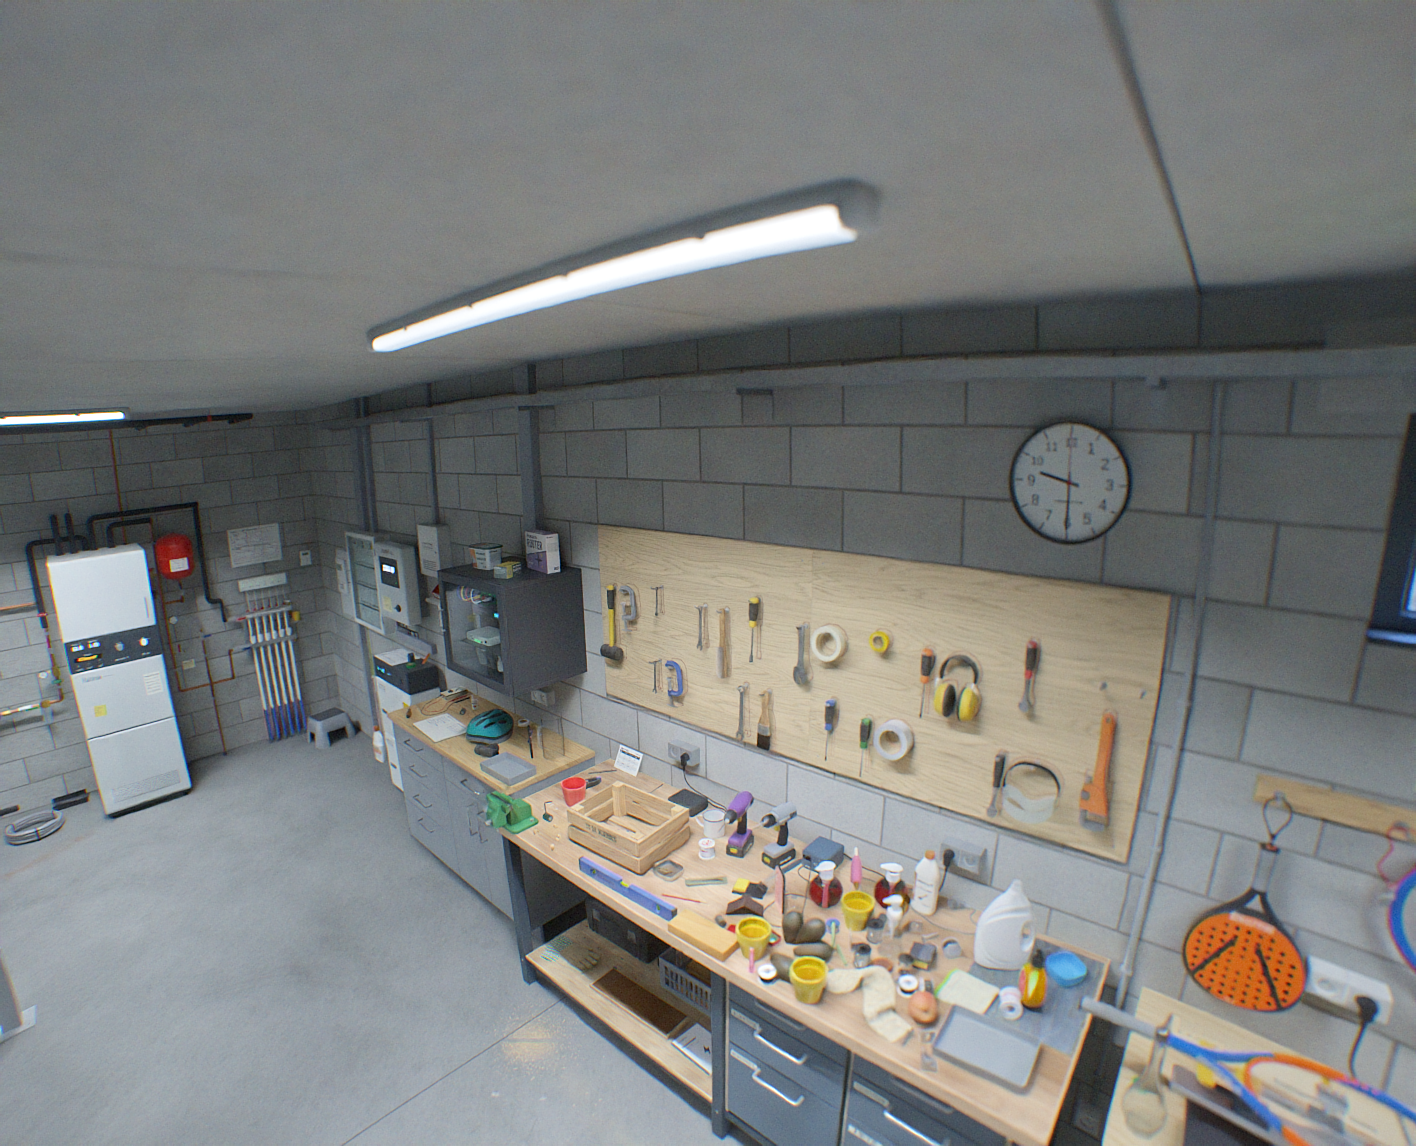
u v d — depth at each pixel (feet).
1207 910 5.027
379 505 15.105
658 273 3.625
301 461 17.884
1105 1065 5.873
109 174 2.027
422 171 2.395
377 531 15.324
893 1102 5.257
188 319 4.510
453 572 10.320
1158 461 4.993
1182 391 4.772
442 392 12.359
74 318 4.001
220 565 16.578
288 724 18.135
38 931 10.007
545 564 10.024
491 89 1.807
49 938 9.858
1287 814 4.657
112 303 3.743
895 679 6.972
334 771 16.186
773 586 7.862
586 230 3.395
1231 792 4.925
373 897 11.484
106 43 1.378
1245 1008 4.805
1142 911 5.471
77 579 12.533
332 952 10.023
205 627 16.439
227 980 9.228
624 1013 8.359
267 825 13.629
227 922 10.517
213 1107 7.212
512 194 2.761
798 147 2.343
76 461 13.764
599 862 7.950
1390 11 1.406
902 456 6.583
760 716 8.147
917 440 6.445
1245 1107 4.017
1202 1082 4.071
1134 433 5.085
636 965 9.253
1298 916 4.682
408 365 9.274
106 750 13.216
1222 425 4.616
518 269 4.168
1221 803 4.988
